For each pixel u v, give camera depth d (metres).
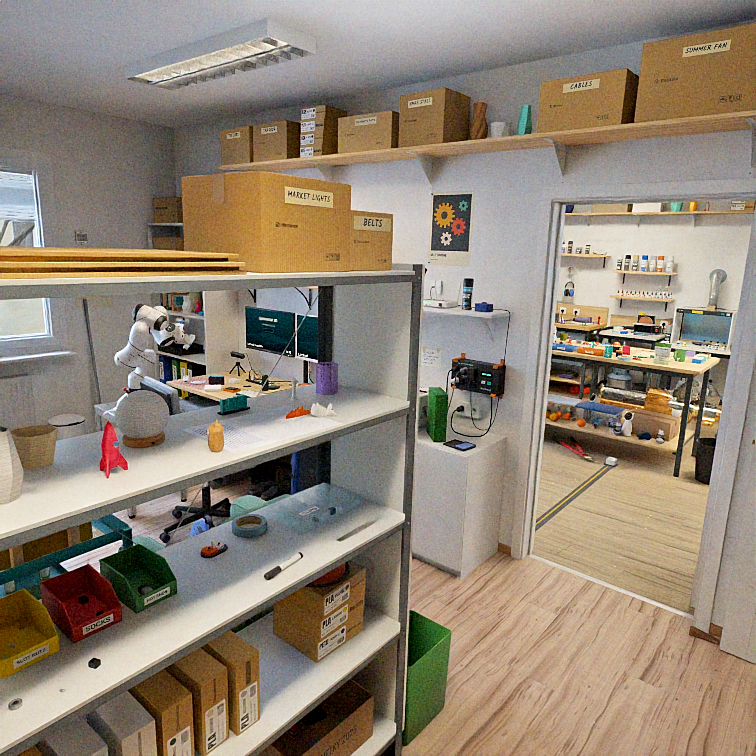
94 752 1.198
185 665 1.449
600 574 3.251
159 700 1.338
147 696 1.348
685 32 2.486
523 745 2.116
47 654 1.192
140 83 3.567
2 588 2.122
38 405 4.444
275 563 1.561
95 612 1.331
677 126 2.370
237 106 4.078
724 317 6.374
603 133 2.546
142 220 4.845
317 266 1.432
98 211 4.560
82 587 1.395
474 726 2.192
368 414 1.637
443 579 3.151
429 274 3.496
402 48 2.783
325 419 1.576
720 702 2.354
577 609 2.926
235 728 1.492
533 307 3.091
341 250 1.491
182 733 1.359
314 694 1.638
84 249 1.138
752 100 2.154
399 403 1.762
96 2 2.368
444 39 2.647
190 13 2.444
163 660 1.206
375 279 1.539
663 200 2.703
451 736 2.144
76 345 4.591
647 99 2.363
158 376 5.120
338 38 2.676
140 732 1.260
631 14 2.316
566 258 7.542
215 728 1.446
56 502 1.038
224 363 4.713
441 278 3.445
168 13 2.453
